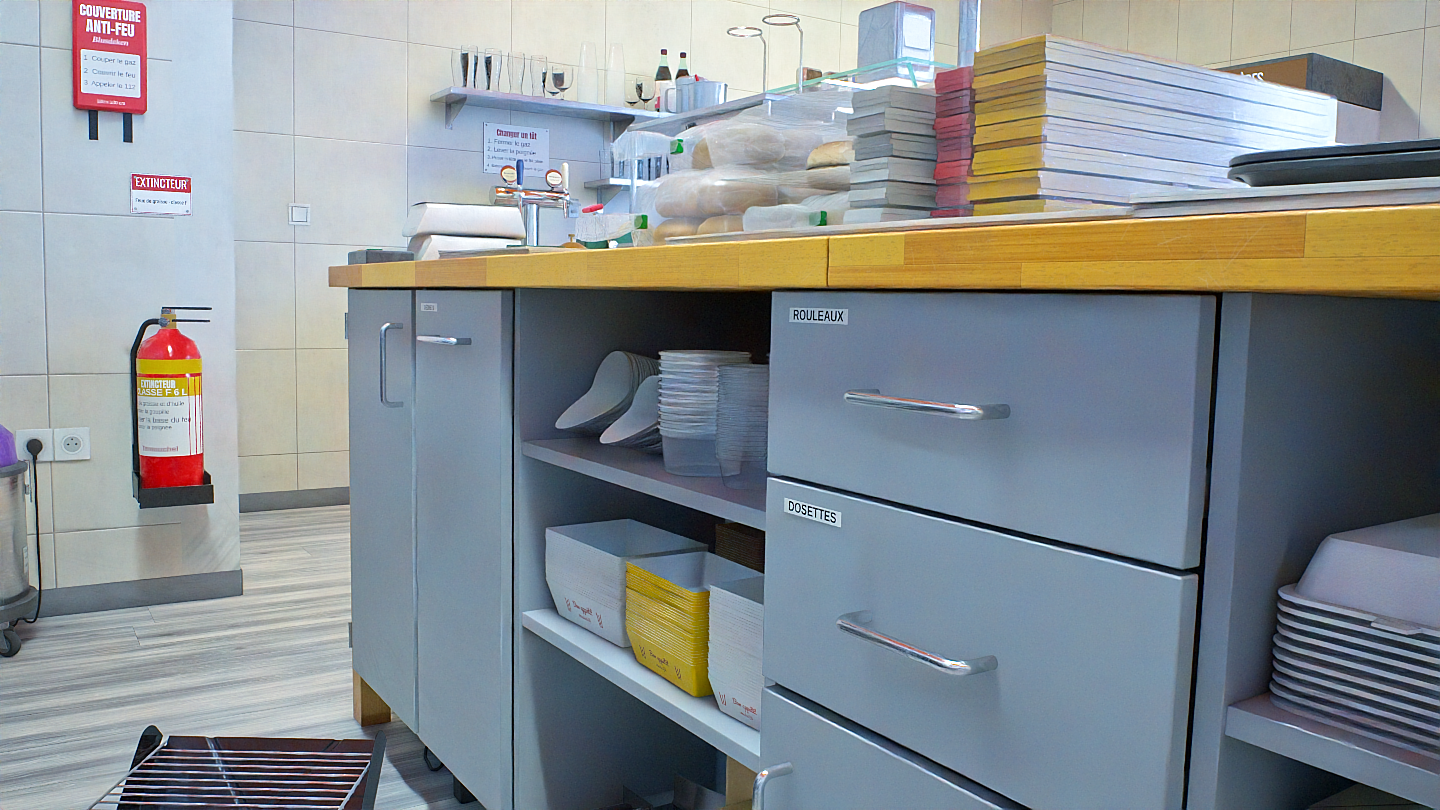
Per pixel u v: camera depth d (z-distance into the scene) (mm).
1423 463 735
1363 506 694
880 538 839
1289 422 635
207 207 2946
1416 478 731
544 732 1512
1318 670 600
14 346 2727
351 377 2059
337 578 3297
